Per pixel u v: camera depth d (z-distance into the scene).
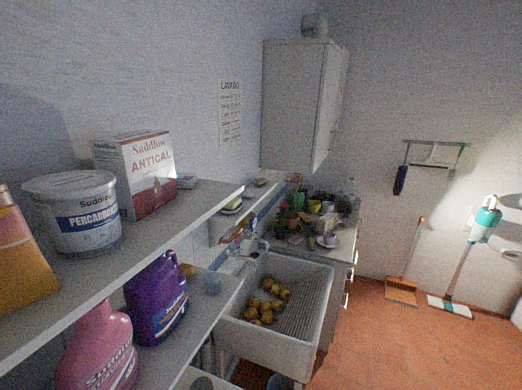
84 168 0.583
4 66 0.463
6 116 0.465
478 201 2.153
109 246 0.454
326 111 1.487
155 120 0.745
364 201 2.464
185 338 0.704
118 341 0.526
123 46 0.620
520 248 2.208
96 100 0.581
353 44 2.024
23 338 0.320
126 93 0.645
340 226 2.002
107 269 0.415
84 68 0.551
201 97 0.921
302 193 2.187
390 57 1.978
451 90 1.940
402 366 1.950
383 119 2.146
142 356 0.662
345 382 1.825
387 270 2.659
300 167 1.475
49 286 0.366
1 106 0.461
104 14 0.580
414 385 1.865
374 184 2.371
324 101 1.368
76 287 0.380
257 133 1.443
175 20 0.752
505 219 2.152
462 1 1.805
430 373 1.942
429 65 1.927
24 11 0.484
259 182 1.393
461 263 2.258
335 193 2.397
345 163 2.387
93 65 0.566
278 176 1.955
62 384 0.484
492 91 1.890
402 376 1.896
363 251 2.668
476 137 1.998
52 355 0.620
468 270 2.393
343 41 2.038
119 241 0.474
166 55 0.740
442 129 2.040
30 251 0.331
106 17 0.583
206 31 0.883
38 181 0.420
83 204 0.400
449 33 1.852
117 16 0.603
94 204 0.410
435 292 2.577
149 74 0.698
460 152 2.020
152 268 0.627
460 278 2.444
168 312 0.679
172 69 0.770
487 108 1.925
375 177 2.345
